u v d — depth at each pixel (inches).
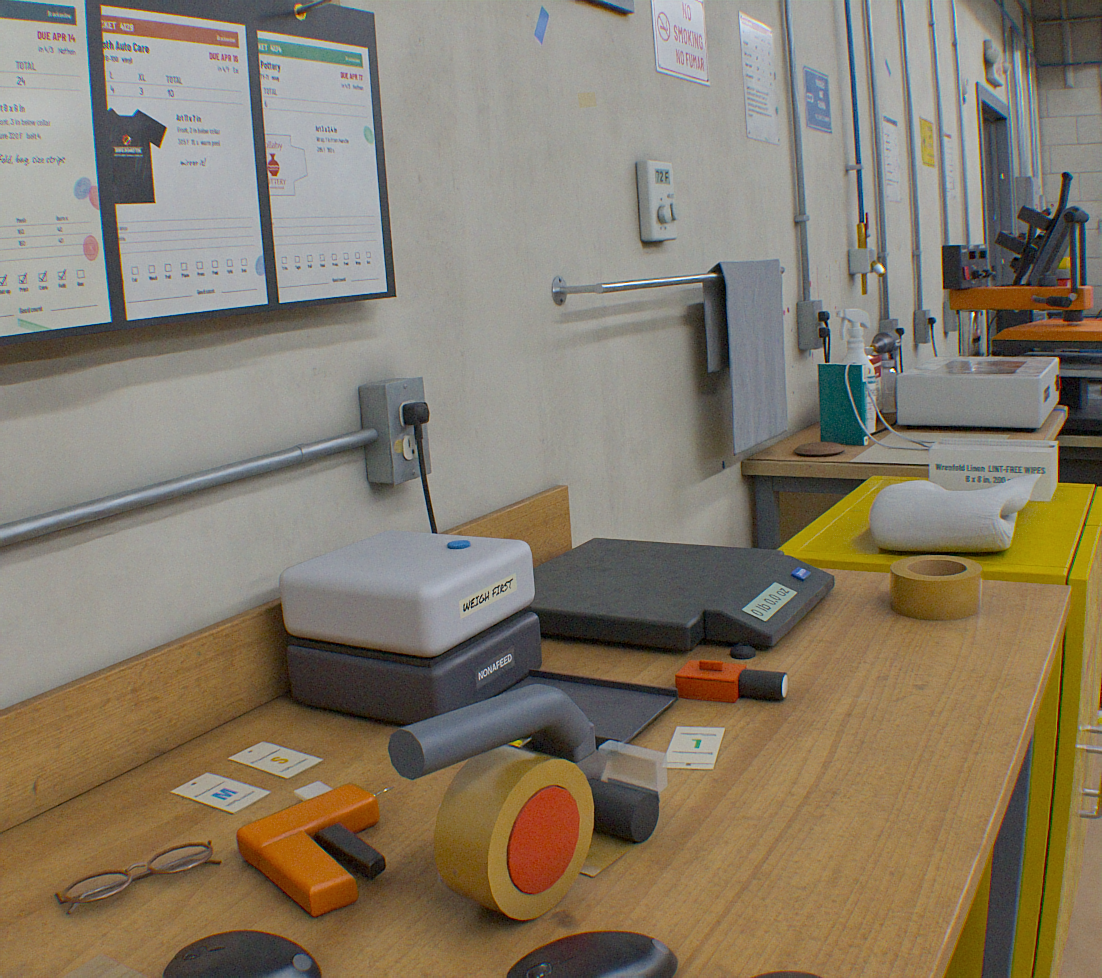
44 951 27.41
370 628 41.27
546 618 50.38
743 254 90.92
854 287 120.43
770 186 96.24
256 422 45.09
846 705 40.69
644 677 45.35
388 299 52.05
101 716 37.90
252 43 40.59
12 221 31.96
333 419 49.16
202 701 42.12
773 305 87.04
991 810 31.70
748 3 91.06
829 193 111.71
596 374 69.85
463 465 57.92
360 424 50.76
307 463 47.84
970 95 187.74
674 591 51.47
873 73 124.65
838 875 29.24
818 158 108.33
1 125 31.27
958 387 96.57
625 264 72.69
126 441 39.38
